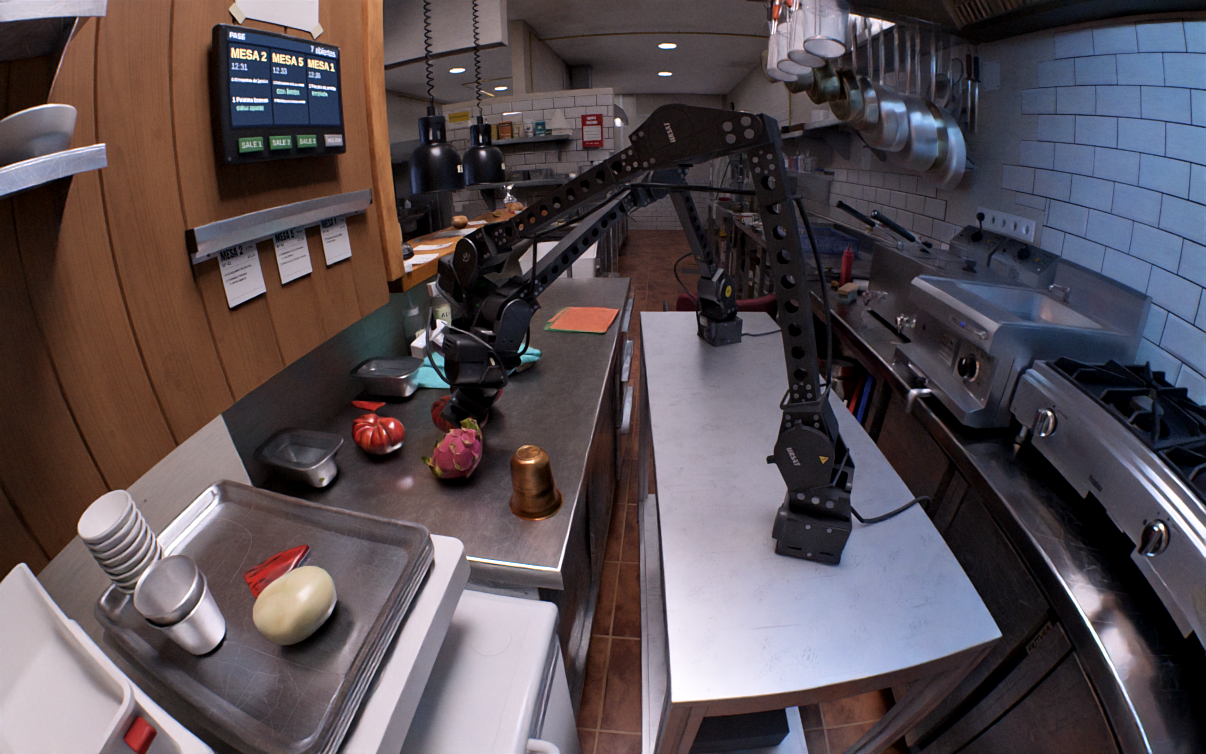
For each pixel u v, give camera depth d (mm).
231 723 190
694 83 6920
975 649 345
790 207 430
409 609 357
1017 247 1106
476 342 671
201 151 423
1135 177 596
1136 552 334
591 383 1012
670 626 449
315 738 203
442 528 605
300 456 716
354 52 708
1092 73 644
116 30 226
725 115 398
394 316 1150
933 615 398
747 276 3755
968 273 1084
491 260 690
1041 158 1006
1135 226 634
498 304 683
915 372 1004
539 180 3716
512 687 404
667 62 5431
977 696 558
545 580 547
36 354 218
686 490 663
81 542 253
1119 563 384
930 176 1473
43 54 139
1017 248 1103
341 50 668
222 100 415
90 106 233
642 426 1580
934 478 884
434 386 1013
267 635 263
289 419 758
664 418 855
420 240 1514
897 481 631
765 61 1381
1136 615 286
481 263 693
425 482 701
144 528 274
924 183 1860
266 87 487
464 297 753
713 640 427
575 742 652
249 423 652
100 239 293
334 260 754
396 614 325
